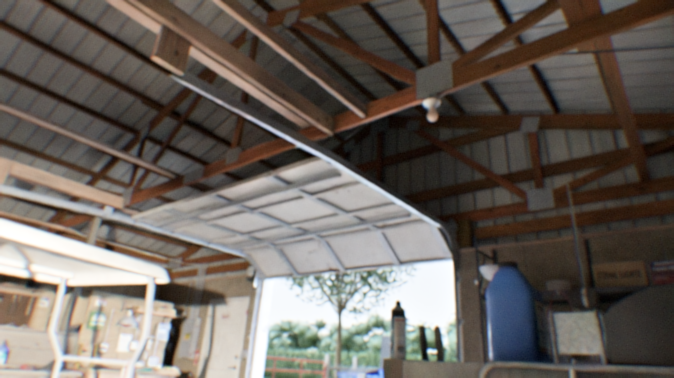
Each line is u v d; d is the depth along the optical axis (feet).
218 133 21.455
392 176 20.667
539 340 4.810
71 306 17.814
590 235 13.754
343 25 15.669
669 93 13.474
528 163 16.670
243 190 14.377
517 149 17.098
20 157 20.192
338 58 18.245
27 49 15.927
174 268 30.123
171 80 18.323
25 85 16.801
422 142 20.240
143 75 17.855
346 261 19.238
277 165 24.445
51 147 20.065
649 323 4.207
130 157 14.530
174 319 26.782
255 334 21.771
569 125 15.870
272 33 8.363
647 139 14.278
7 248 9.535
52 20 15.223
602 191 14.365
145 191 17.117
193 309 25.586
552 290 12.247
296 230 17.823
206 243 20.617
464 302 15.593
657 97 13.922
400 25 14.562
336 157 11.458
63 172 21.568
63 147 20.211
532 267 14.541
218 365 22.705
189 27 8.109
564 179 15.534
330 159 11.248
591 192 14.572
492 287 5.208
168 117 19.971
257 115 9.429
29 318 22.817
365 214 15.839
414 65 16.829
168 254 30.224
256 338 21.616
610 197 14.147
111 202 17.604
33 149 19.948
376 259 18.337
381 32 15.331
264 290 22.608
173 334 26.264
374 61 11.130
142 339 9.518
